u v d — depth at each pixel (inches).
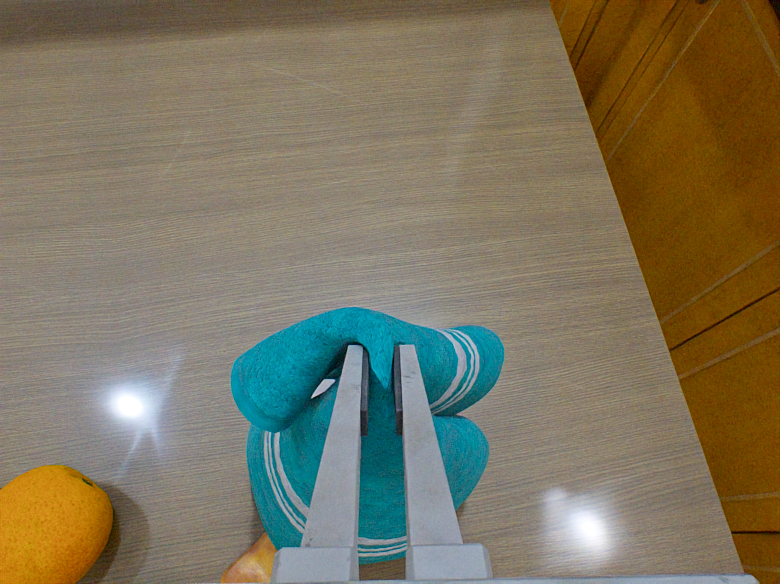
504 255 20.43
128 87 21.84
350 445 6.17
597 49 42.74
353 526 5.27
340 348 8.81
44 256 19.23
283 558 4.89
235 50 22.81
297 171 21.06
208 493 16.99
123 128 21.19
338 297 19.44
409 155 21.64
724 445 36.71
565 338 19.48
